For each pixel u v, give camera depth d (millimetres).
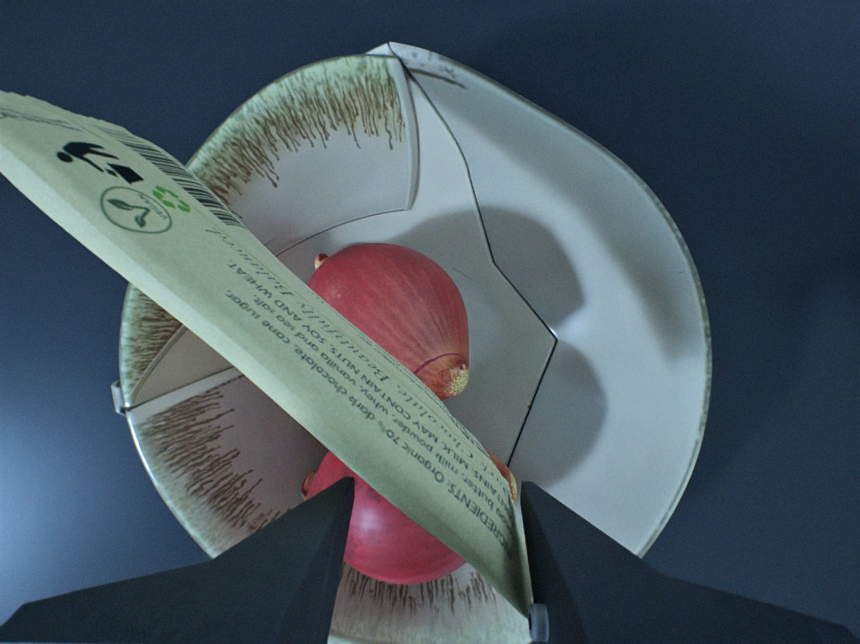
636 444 228
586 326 248
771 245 273
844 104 272
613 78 267
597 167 208
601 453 238
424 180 242
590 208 225
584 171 213
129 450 263
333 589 105
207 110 259
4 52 254
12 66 254
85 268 259
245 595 76
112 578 265
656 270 217
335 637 204
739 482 277
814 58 271
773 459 278
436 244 259
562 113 266
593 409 246
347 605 216
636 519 215
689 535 277
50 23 254
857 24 271
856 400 278
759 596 280
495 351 265
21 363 259
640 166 269
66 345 260
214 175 202
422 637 211
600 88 267
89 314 260
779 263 274
